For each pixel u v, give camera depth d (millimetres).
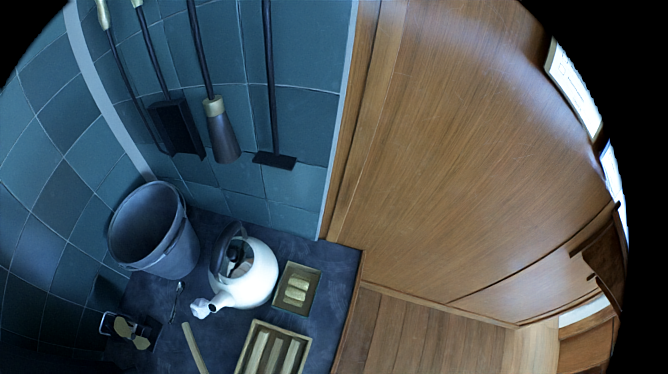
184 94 275
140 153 479
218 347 508
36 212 190
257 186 476
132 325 431
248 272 468
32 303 189
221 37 172
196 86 261
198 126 345
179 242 463
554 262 253
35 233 197
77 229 333
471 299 644
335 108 249
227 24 152
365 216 478
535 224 234
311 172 383
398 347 771
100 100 259
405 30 122
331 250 624
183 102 249
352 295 559
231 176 470
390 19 115
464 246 417
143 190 471
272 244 632
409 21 108
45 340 218
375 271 723
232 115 306
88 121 255
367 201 431
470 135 202
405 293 796
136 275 585
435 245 466
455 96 168
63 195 263
